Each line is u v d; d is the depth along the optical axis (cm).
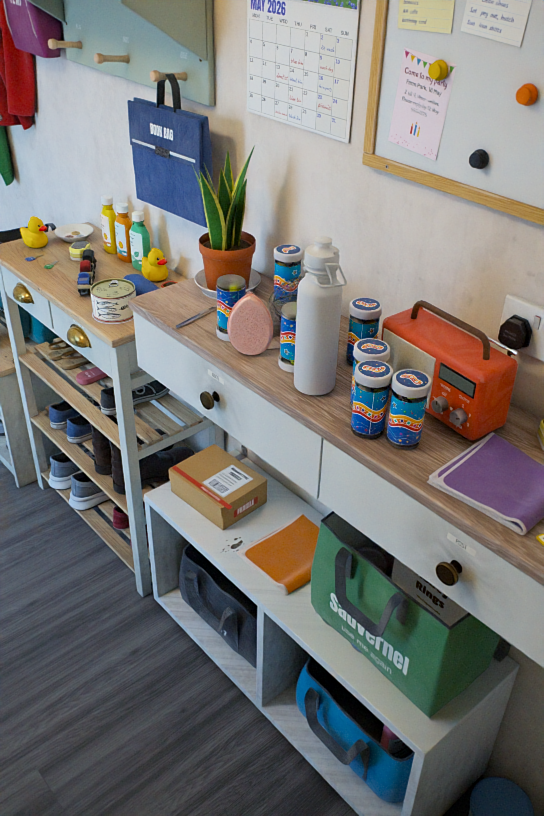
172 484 193.0
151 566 208.6
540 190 112.1
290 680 190.2
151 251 191.5
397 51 122.2
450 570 109.7
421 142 124.9
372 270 146.1
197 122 156.3
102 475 218.3
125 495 211.5
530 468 115.3
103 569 228.8
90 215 226.4
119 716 189.0
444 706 146.0
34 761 178.9
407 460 117.9
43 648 205.0
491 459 116.9
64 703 191.6
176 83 161.9
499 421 122.4
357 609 142.1
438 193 127.9
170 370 158.5
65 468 243.9
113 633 209.6
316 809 171.2
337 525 155.3
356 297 152.2
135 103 171.6
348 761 163.7
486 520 107.2
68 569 228.5
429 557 116.5
